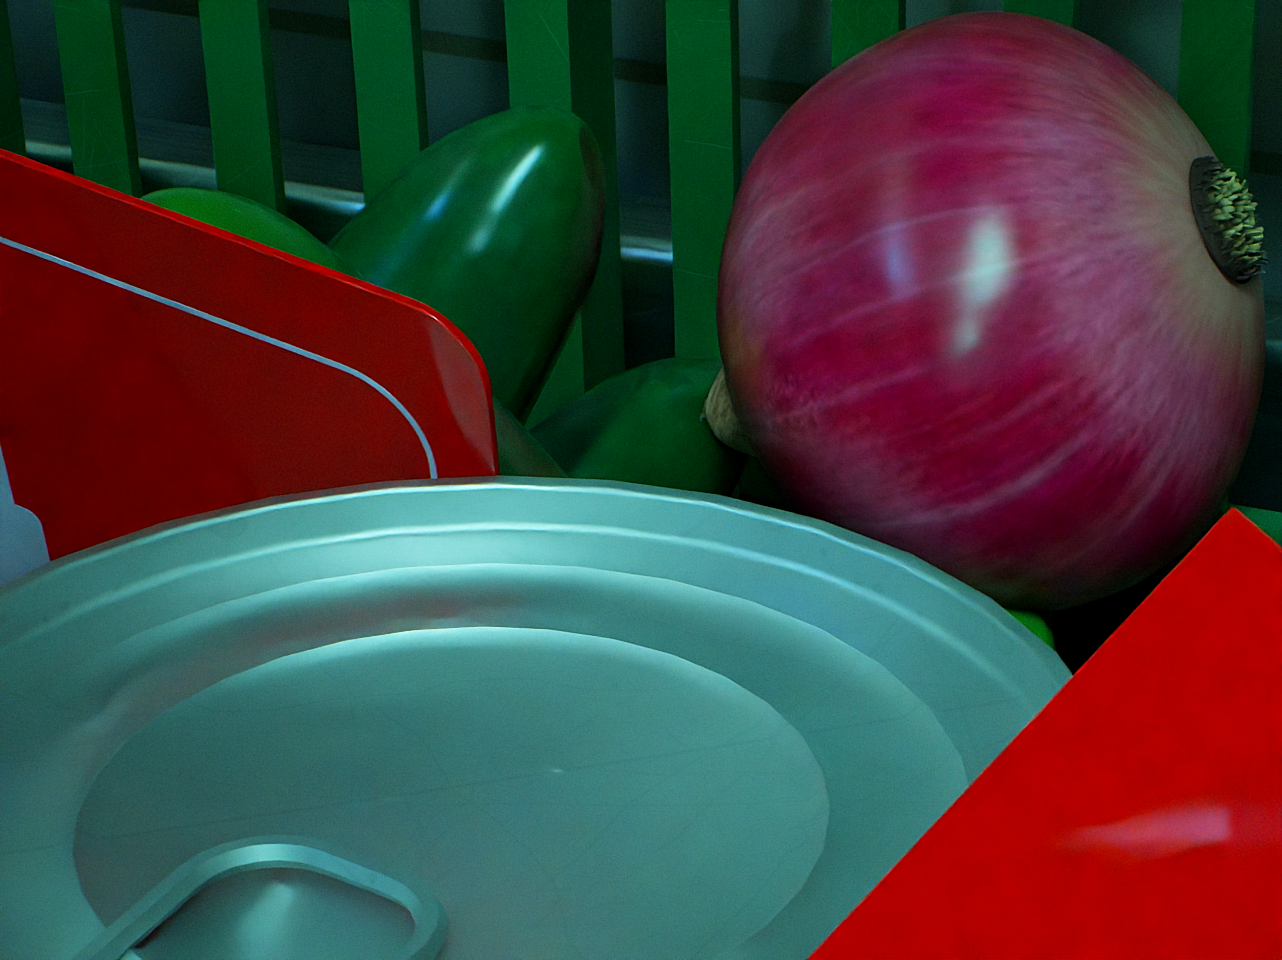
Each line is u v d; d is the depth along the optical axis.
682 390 0.415
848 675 0.291
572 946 0.258
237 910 0.261
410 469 0.316
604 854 0.268
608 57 0.447
